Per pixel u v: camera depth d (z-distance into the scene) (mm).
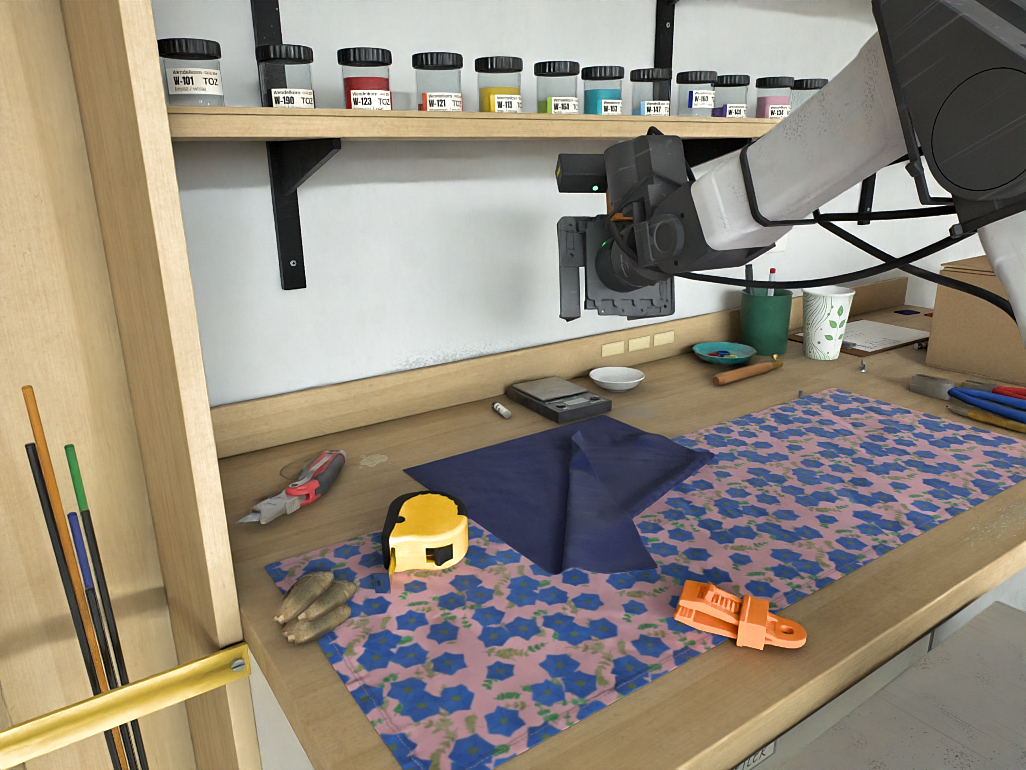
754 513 690
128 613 817
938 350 1130
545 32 967
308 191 842
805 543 636
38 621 767
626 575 591
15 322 693
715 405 985
